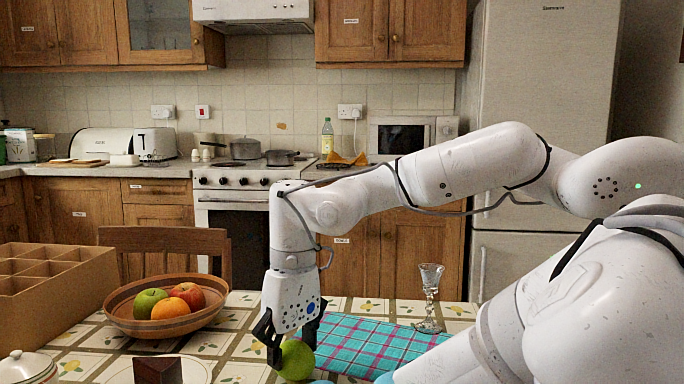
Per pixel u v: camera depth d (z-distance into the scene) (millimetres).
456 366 312
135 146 2495
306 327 789
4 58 2529
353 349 855
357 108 2635
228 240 1235
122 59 2453
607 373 166
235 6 2206
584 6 1869
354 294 2265
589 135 1964
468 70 2336
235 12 2211
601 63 1904
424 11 2233
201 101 2766
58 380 708
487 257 2120
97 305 1023
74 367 800
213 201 2156
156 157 2500
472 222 2161
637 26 2290
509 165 574
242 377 769
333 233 650
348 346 866
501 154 573
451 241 2155
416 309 1029
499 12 1910
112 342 886
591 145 1971
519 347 282
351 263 2235
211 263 1258
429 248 2175
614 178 510
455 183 597
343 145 2719
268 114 2734
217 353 845
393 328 937
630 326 164
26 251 1121
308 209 654
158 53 2424
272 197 685
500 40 1931
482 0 2007
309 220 658
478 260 2127
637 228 211
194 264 2333
